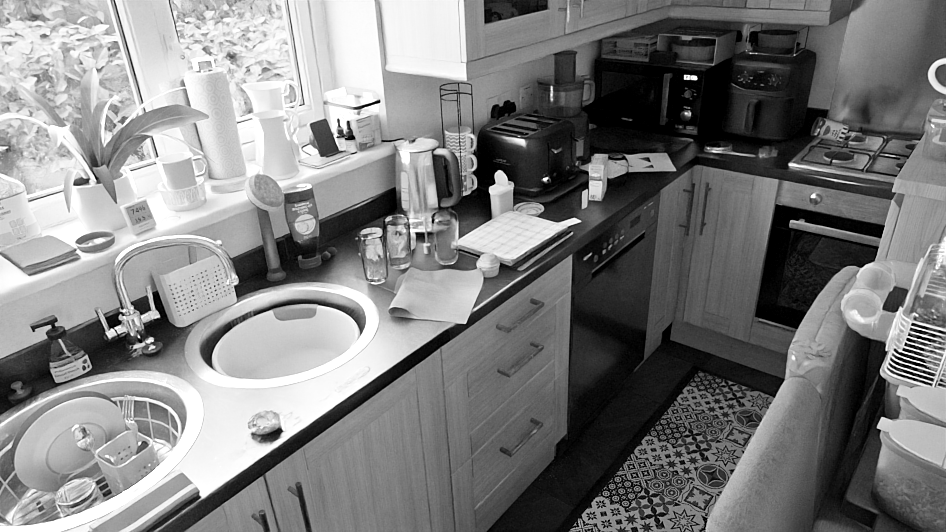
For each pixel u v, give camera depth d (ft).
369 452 4.822
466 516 6.216
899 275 4.754
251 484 3.981
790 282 8.837
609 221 6.786
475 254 6.051
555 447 7.809
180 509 3.586
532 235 6.222
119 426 4.441
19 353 4.559
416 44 6.167
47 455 4.053
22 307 4.542
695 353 9.638
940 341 3.971
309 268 6.031
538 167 7.098
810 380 3.946
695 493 7.333
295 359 5.679
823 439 4.105
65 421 4.099
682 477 7.546
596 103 9.635
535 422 6.693
